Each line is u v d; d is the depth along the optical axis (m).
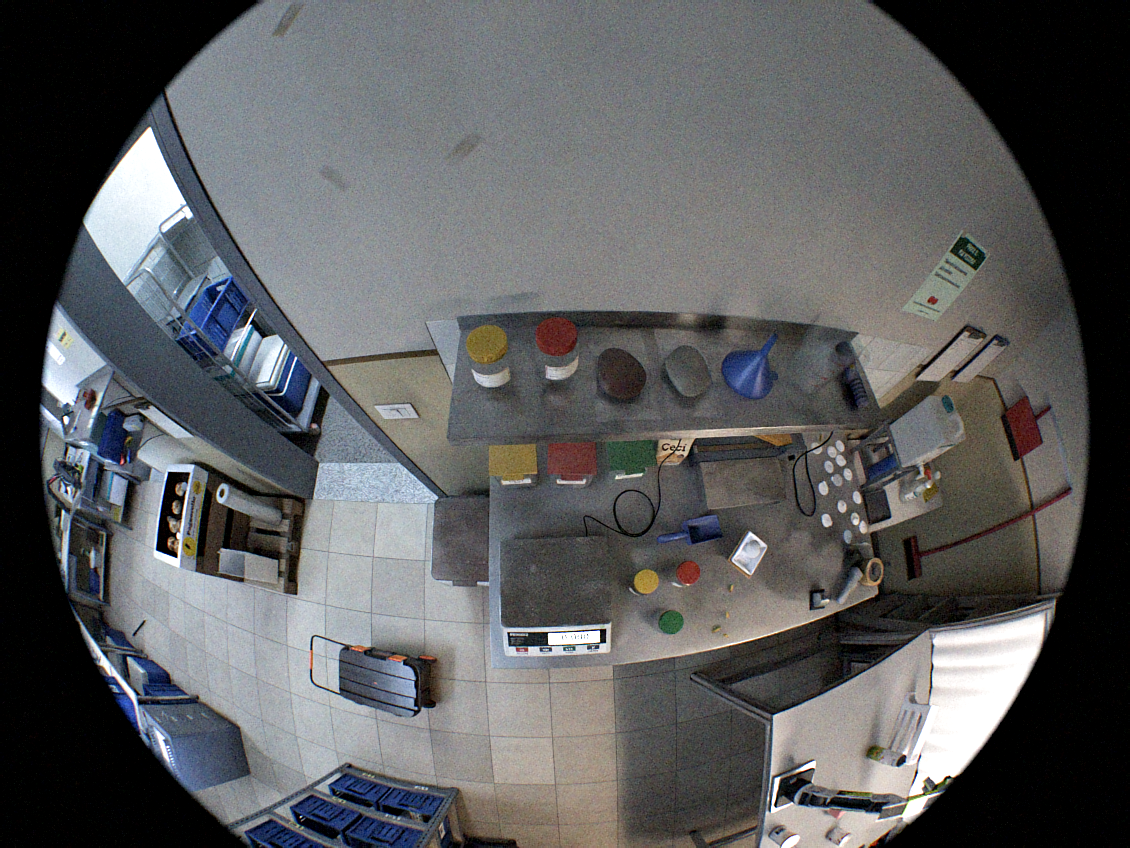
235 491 1.338
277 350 1.764
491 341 0.543
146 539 1.574
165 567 1.517
